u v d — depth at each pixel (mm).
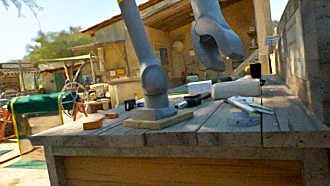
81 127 708
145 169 625
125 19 593
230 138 459
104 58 8501
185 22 7152
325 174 427
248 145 448
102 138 573
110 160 666
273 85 1112
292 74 801
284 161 492
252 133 442
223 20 564
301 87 631
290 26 699
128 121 611
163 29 6911
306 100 573
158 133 524
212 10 557
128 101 895
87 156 696
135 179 641
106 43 7226
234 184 538
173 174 595
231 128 476
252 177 521
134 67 8229
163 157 600
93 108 7491
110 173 671
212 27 528
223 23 557
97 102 7150
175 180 595
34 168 2992
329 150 716
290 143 415
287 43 824
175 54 7488
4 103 9314
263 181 513
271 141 427
